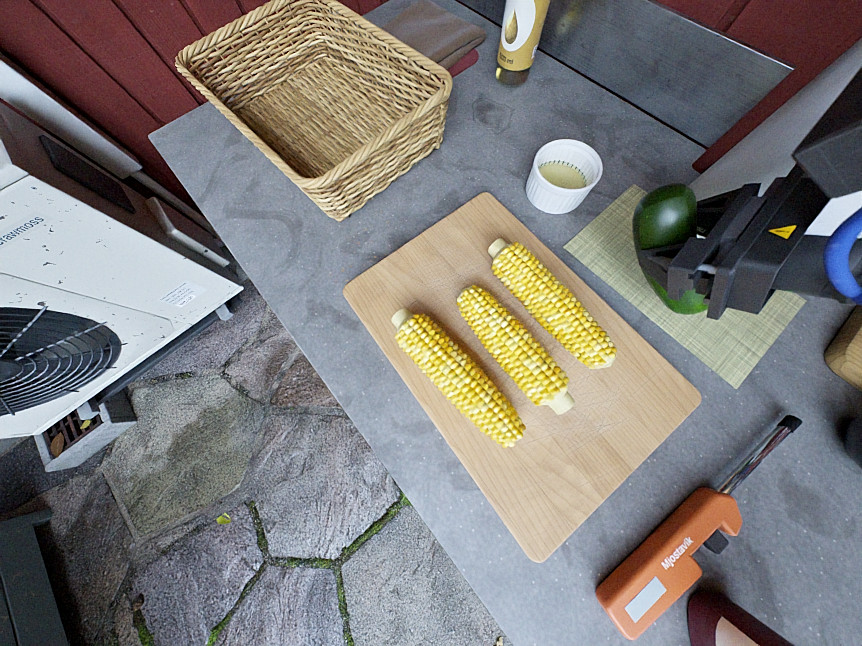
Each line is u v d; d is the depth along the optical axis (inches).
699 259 7.39
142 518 41.88
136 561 40.06
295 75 18.31
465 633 36.11
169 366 49.19
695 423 11.00
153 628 37.57
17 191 18.23
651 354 11.09
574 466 9.95
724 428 10.91
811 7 10.64
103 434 43.16
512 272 10.92
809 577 9.37
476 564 9.85
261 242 14.59
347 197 13.27
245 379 47.90
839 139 3.95
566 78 17.61
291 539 40.20
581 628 9.19
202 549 40.26
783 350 11.76
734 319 12.21
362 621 36.92
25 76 22.04
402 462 10.99
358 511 40.94
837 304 12.29
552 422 10.44
